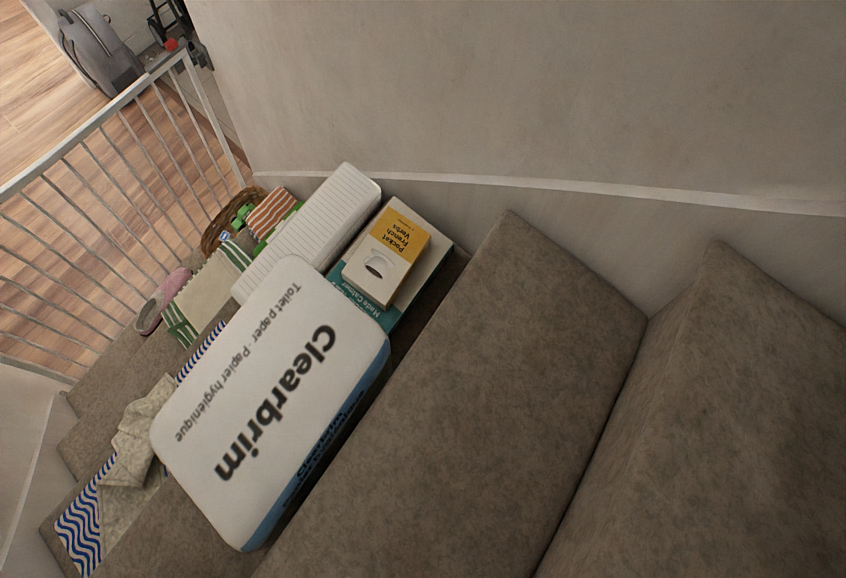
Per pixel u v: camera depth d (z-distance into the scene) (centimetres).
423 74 60.9
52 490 85.6
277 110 104.3
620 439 44.7
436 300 78.0
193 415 48.7
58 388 125.5
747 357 35.7
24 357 142.8
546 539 45.7
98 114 94.2
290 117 101.9
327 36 69.7
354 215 82.4
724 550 29.1
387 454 49.2
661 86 38.2
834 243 34.0
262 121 116.3
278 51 84.0
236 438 47.9
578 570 35.7
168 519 60.4
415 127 71.0
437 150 71.3
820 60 28.5
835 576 28.6
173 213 171.9
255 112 115.5
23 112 195.7
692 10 32.0
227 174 181.1
